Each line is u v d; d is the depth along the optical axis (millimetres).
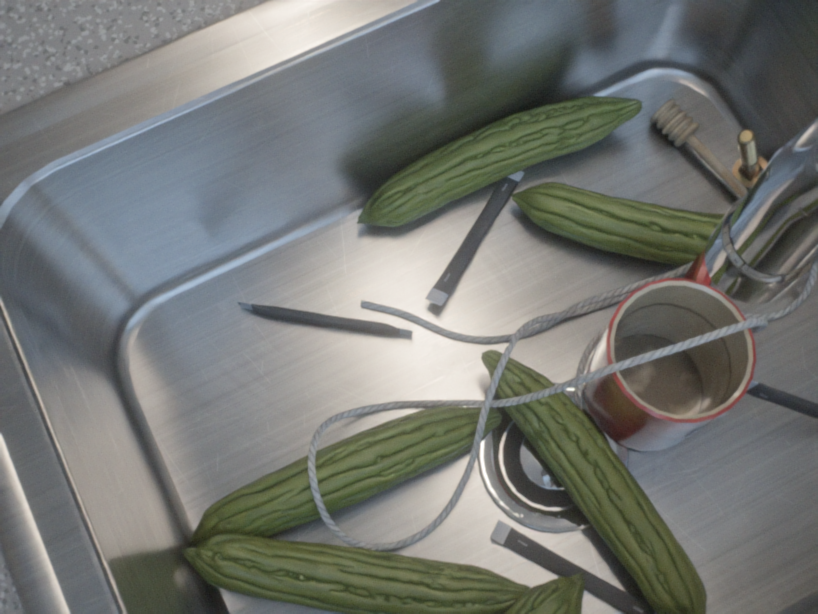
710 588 633
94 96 541
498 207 700
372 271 695
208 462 659
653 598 602
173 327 685
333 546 619
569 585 597
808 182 229
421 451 626
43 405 497
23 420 492
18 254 546
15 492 481
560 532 643
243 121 573
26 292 553
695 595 598
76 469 497
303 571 601
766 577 635
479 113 686
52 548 474
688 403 662
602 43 682
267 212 669
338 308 688
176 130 552
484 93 667
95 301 638
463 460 658
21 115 538
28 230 549
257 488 623
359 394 671
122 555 502
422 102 641
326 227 705
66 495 481
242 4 560
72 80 548
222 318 687
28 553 472
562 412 625
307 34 552
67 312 605
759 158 708
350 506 650
